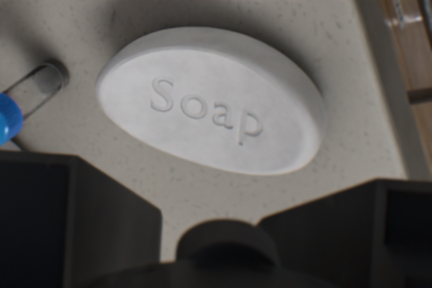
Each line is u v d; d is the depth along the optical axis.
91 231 0.116
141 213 0.145
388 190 0.098
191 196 0.409
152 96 0.368
